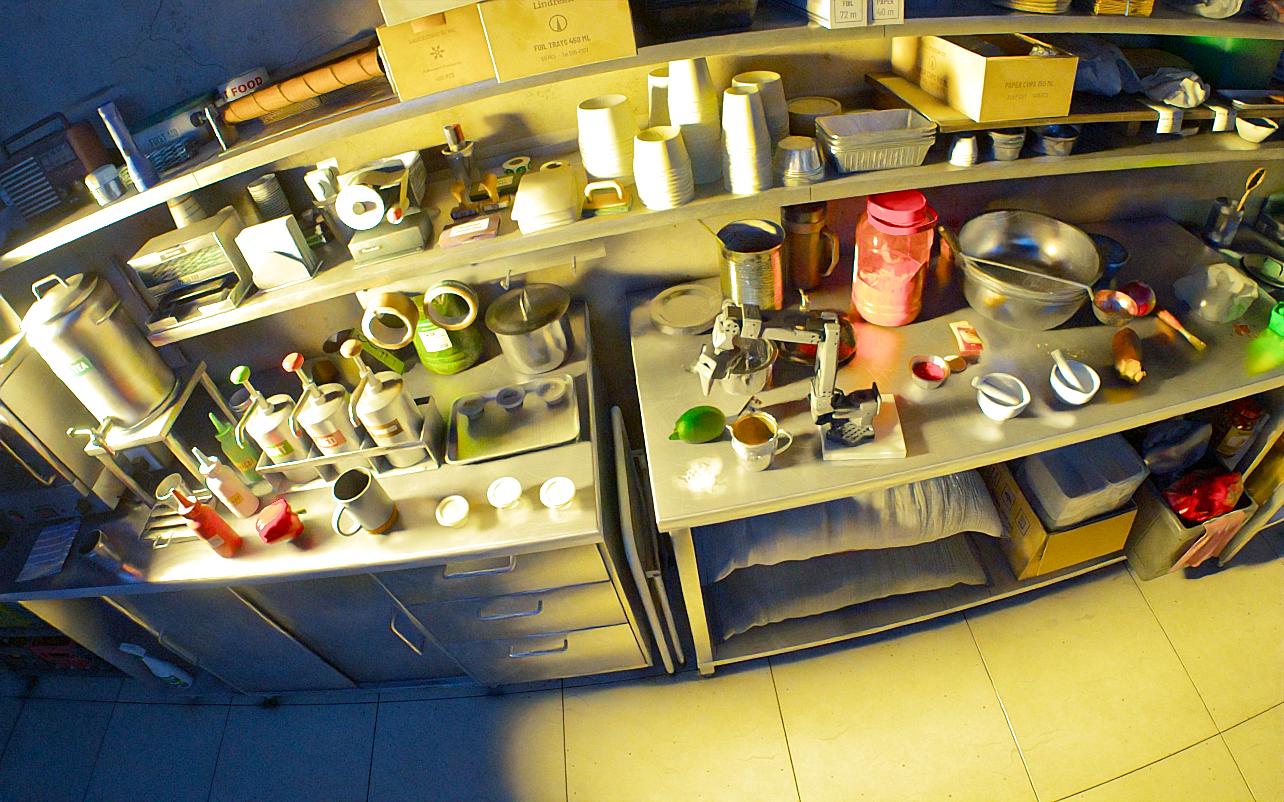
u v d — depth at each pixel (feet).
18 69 3.021
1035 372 3.723
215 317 3.426
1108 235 4.751
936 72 3.319
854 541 4.611
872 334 4.248
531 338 4.235
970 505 4.415
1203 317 3.804
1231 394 3.304
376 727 5.325
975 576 4.921
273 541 3.487
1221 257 4.296
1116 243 4.329
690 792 4.590
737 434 3.594
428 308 3.516
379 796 4.807
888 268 4.252
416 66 2.609
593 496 3.600
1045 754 4.186
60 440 3.602
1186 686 4.209
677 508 3.446
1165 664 4.411
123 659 4.934
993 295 3.856
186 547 3.735
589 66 2.733
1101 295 3.568
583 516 3.504
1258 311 3.741
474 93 2.759
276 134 2.847
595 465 3.801
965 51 2.952
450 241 3.378
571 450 3.893
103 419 3.368
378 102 2.835
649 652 5.104
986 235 4.411
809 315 3.148
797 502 3.437
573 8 2.389
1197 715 4.001
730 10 2.677
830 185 3.293
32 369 3.421
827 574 4.973
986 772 4.215
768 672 5.276
